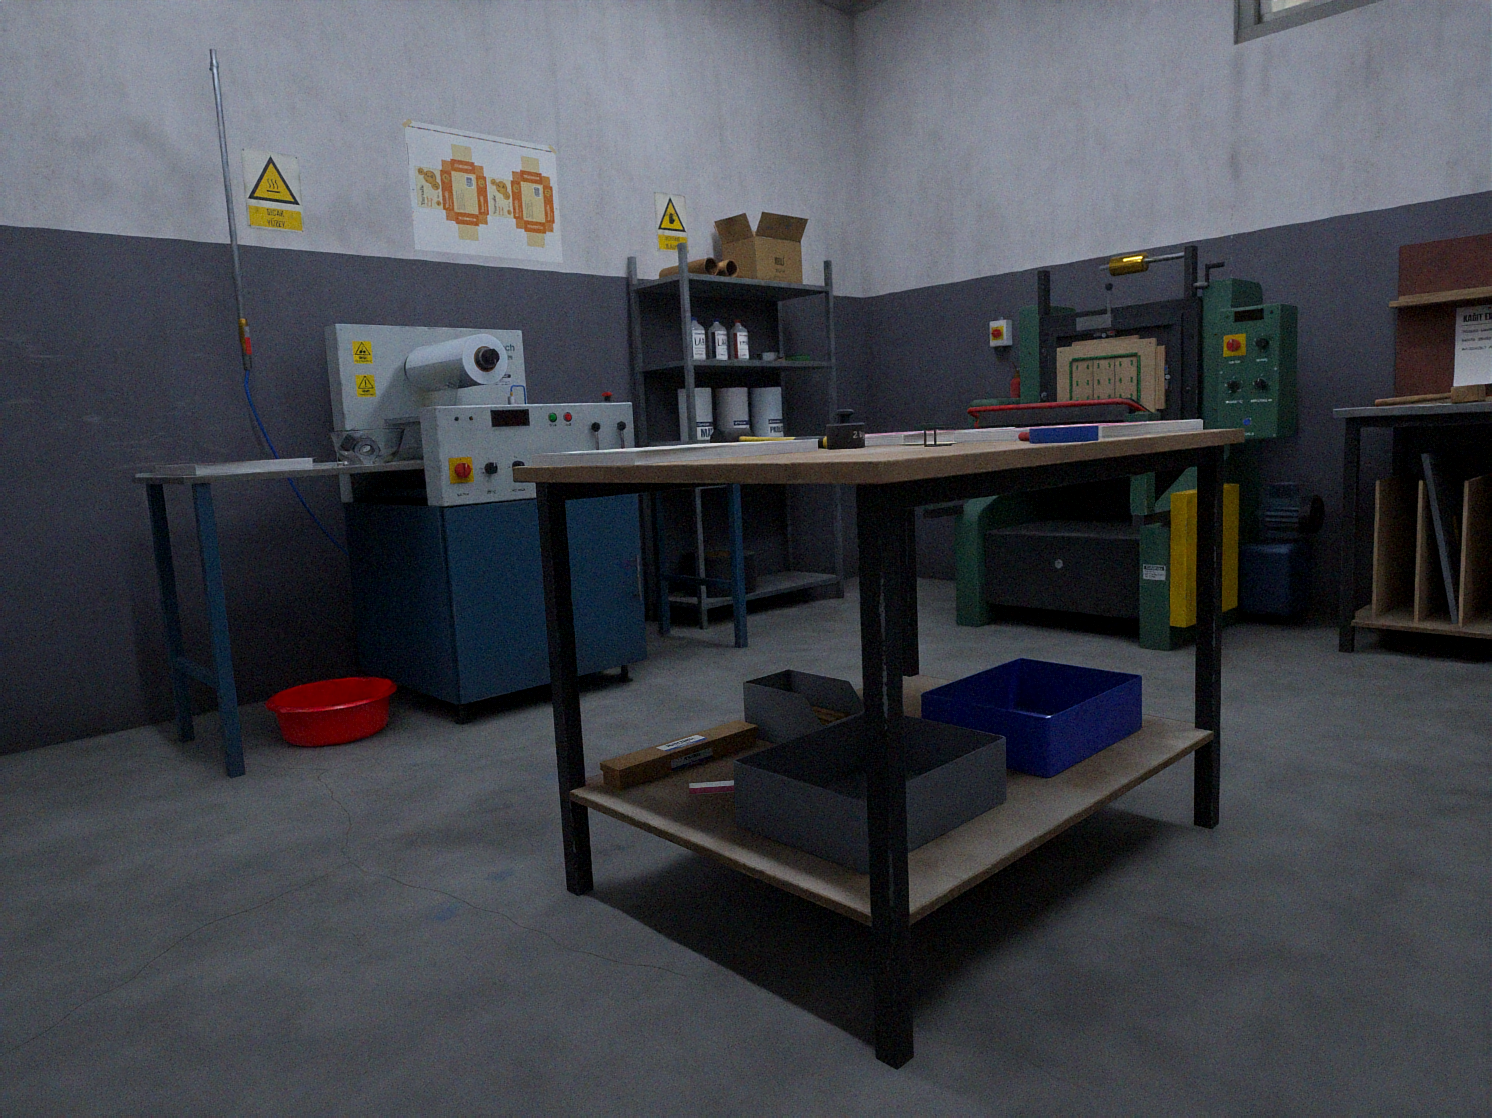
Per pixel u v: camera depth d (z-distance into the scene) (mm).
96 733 3309
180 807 2589
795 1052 1442
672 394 4917
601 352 4611
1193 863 1978
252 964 1769
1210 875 1924
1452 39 3689
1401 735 2666
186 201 3398
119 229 3268
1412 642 3677
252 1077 1446
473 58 4088
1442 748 2551
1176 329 4055
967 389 5419
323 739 3041
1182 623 3676
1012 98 5011
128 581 3347
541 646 3344
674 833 1710
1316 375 4165
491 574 3198
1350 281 4031
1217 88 4305
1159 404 4148
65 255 3170
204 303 3456
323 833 2364
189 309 3425
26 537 3144
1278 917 1752
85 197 3198
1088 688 2224
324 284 3732
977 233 5254
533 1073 1424
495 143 4178
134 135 3281
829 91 5561
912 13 5374
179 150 3374
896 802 1351
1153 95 4506
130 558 3347
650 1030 1514
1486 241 3661
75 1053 1526
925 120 5399
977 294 5300
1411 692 3052
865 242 5800
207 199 3442
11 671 3138
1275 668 3412
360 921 1912
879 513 1289
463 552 3126
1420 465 3934
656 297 4812
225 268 3495
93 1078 1461
